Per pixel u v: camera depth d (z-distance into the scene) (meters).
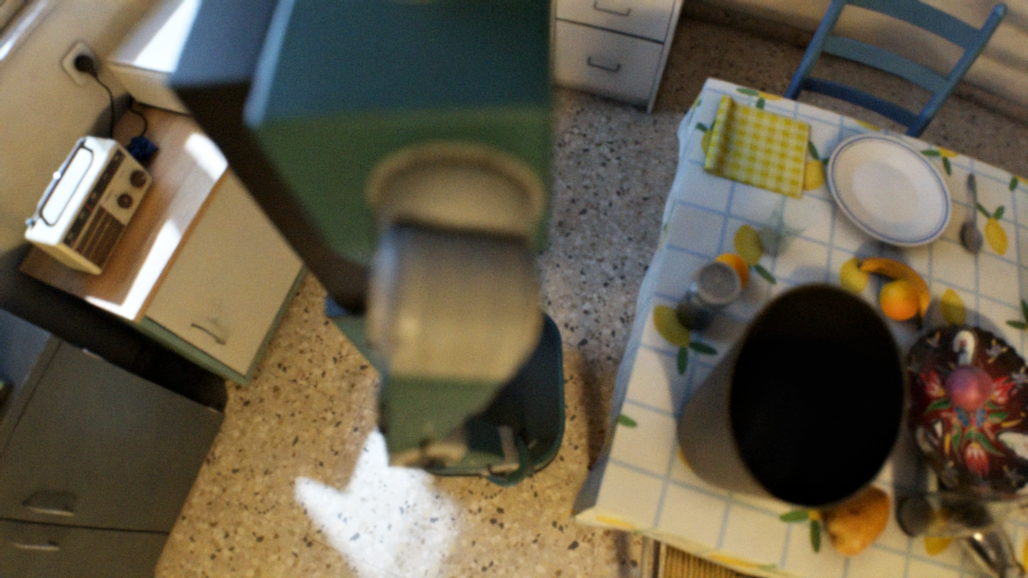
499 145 0.340
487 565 1.477
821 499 0.567
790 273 0.954
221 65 0.390
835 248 0.970
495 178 0.350
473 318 0.322
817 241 0.977
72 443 1.063
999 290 0.927
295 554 1.500
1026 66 1.810
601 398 1.643
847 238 0.978
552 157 0.353
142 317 1.139
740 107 1.094
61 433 1.029
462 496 1.549
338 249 0.464
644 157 1.976
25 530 0.979
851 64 2.138
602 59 1.898
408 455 0.601
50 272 1.166
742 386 0.778
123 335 1.585
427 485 1.563
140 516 1.331
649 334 0.919
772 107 1.100
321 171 0.363
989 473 0.789
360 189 0.383
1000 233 0.973
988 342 0.862
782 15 2.100
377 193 0.385
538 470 1.465
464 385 0.373
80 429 1.077
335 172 0.364
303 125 0.322
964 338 0.869
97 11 1.176
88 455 1.115
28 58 1.049
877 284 0.940
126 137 1.310
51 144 1.181
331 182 0.375
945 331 0.869
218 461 1.606
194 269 1.273
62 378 1.002
